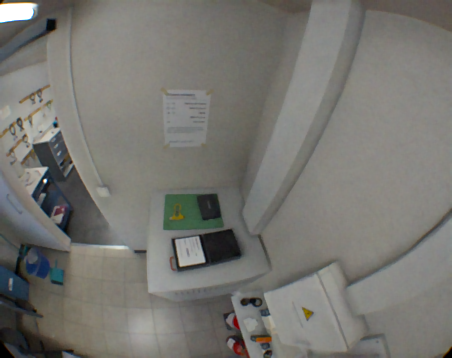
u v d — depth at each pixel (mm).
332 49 263
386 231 228
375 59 205
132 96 548
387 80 196
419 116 144
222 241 693
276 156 564
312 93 366
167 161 831
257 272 656
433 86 90
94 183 774
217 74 590
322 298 272
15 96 611
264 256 726
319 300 279
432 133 121
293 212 576
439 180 112
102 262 1293
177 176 923
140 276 1340
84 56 344
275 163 573
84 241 1380
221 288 746
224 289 838
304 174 518
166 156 808
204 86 614
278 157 553
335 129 378
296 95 429
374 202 269
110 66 426
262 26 468
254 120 794
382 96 222
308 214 497
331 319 223
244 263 684
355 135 317
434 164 124
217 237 704
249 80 639
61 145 1734
